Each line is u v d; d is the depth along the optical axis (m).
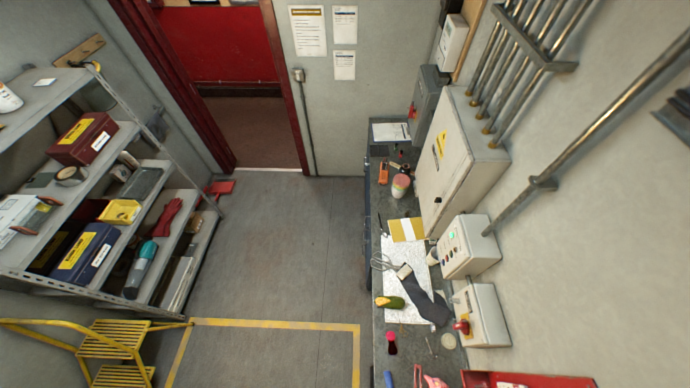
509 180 0.782
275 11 1.500
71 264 1.226
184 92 2.036
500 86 0.843
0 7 1.139
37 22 1.271
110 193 1.624
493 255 0.812
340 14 1.497
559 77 0.597
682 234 0.367
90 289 1.242
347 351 1.811
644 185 0.417
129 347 1.398
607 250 0.475
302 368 1.755
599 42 0.500
